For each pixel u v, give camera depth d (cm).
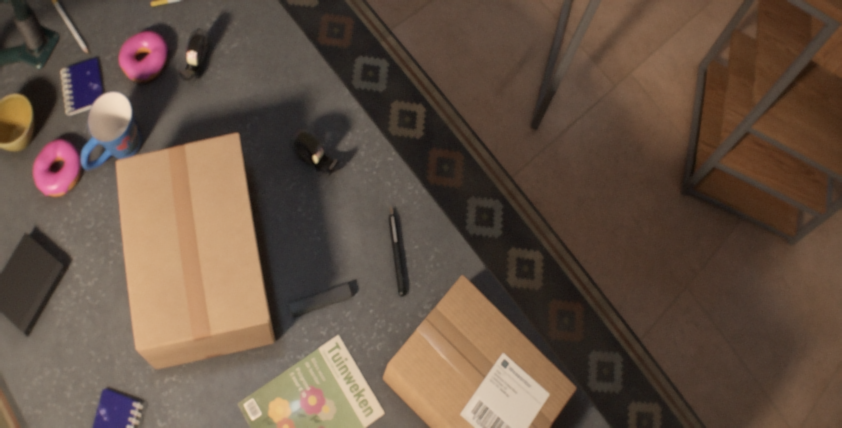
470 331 121.9
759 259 236.3
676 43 262.0
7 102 128.7
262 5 150.6
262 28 148.6
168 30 145.6
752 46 235.2
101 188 132.1
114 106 130.1
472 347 121.0
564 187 234.4
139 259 114.3
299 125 142.3
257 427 121.8
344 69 237.0
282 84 144.8
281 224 135.0
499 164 233.3
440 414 116.5
